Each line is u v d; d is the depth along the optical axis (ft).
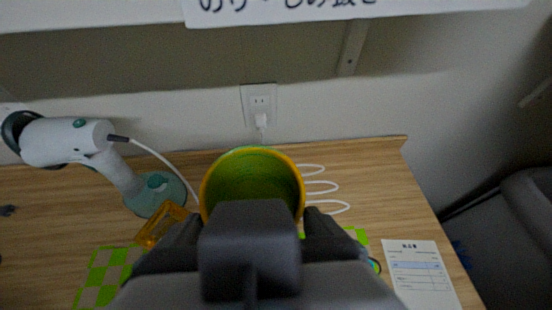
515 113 1.741
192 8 0.289
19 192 1.749
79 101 1.341
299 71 1.287
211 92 1.360
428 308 1.231
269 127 1.657
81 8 0.285
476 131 1.896
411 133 1.849
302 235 1.484
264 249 0.218
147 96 1.349
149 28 1.039
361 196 1.648
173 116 1.496
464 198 3.198
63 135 0.974
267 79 1.315
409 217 1.543
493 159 2.320
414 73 1.360
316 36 1.129
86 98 1.327
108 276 1.371
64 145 0.972
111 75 1.218
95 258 1.436
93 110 1.404
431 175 2.515
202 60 1.187
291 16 0.306
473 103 1.614
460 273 1.331
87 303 1.289
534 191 2.073
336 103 1.512
